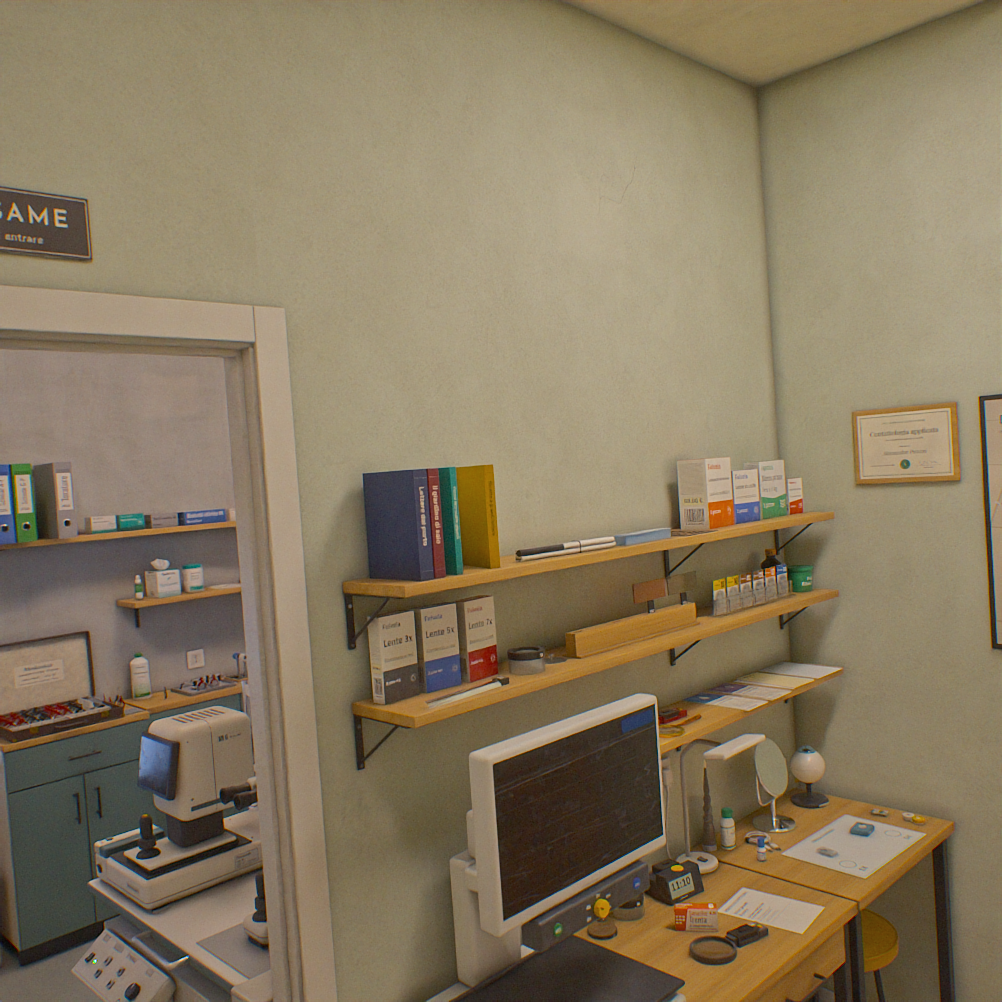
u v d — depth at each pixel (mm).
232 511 4594
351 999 1827
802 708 3030
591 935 2167
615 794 1812
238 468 1744
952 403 2620
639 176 2546
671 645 2256
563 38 2341
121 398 4354
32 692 4024
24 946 3672
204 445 4636
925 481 2689
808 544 2974
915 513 2727
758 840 2510
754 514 2684
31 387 4080
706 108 2786
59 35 1489
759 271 2975
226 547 4704
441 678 1899
